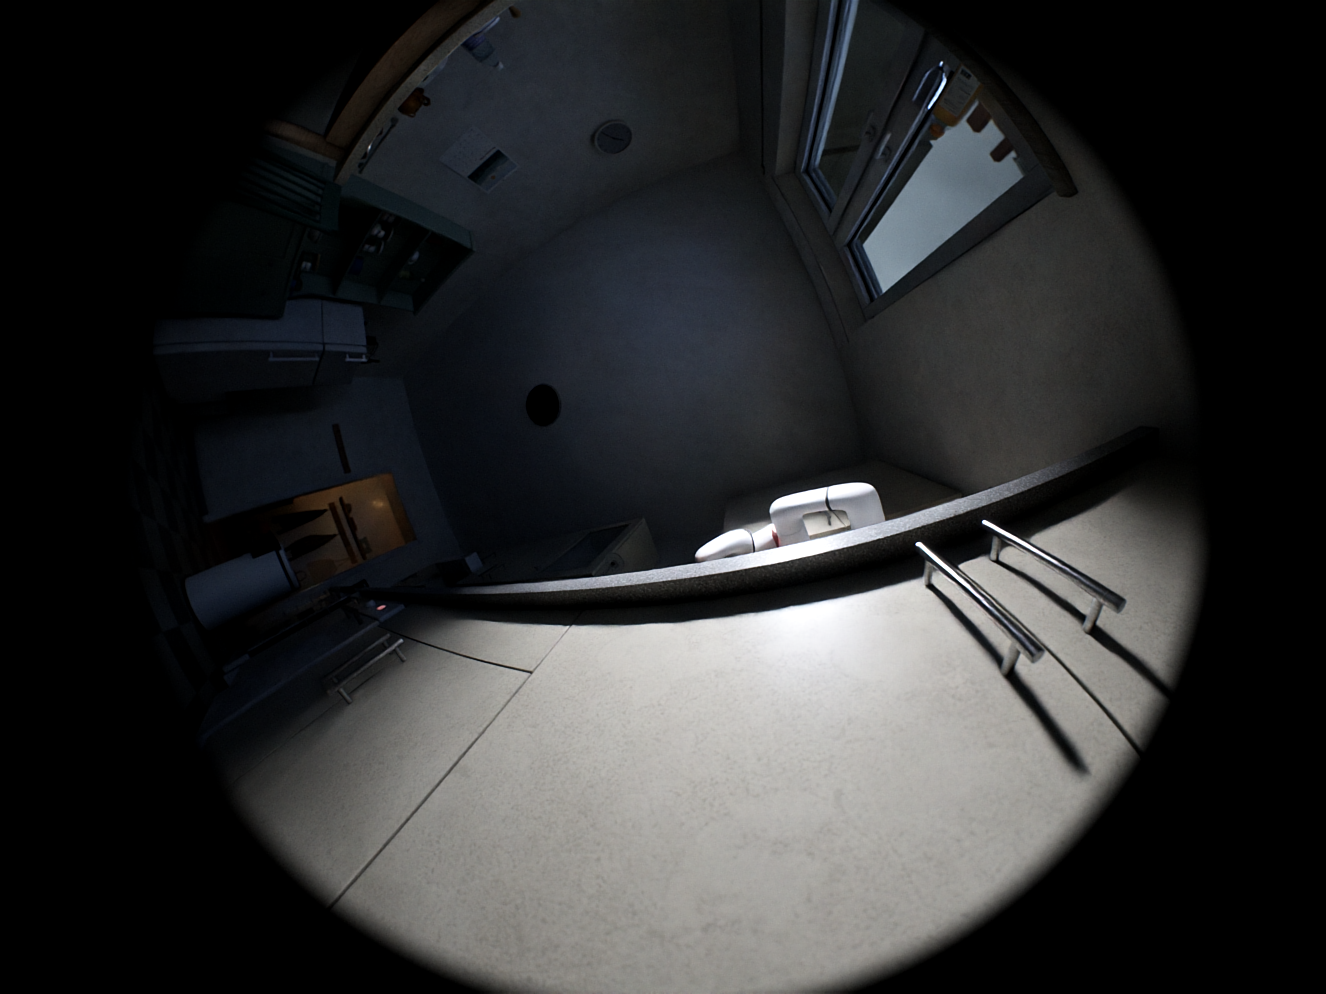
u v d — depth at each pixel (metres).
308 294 0.824
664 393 1.897
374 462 2.245
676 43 0.417
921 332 0.707
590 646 0.317
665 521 2.155
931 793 0.063
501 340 2.137
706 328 1.702
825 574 0.303
